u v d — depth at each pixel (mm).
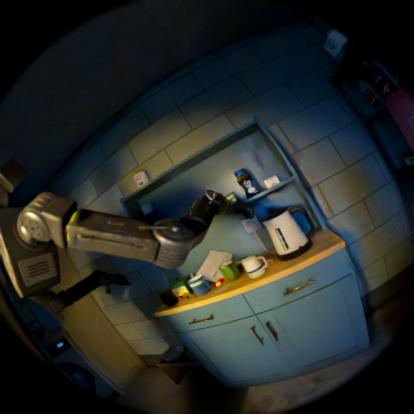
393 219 962
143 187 1214
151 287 1473
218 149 1186
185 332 972
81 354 1166
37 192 1758
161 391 1143
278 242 896
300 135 1103
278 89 1103
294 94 1081
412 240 911
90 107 1199
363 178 1013
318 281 769
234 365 923
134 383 1337
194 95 1255
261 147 1162
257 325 858
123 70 1025
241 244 1244
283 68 1071
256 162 1179
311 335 793
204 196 688
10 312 243
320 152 1080
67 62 699
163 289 1447
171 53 1063
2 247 300
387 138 924
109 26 612
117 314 1628
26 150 1124
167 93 1305
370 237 1023
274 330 837
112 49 798
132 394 1130
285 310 817
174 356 1334
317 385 677
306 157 1108
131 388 1243
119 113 1428
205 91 1232
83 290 801
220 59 1177
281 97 1105
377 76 587
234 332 902
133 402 992
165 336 1504
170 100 1304
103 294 1645
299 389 719
